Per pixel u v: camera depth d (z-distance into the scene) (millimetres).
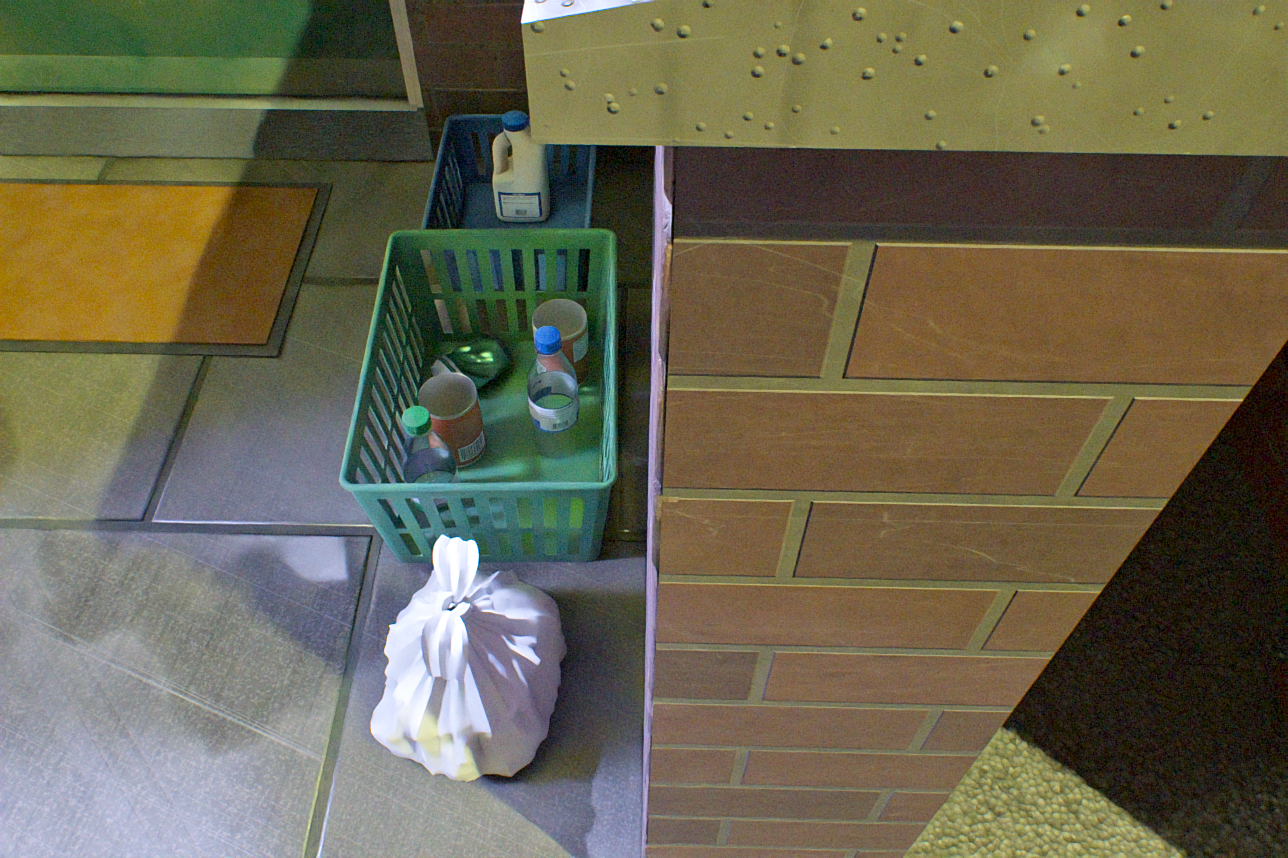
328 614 1244
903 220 324
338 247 1655
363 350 1514
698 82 258
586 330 1402
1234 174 306
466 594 1081
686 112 265
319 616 1242
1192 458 418
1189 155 301
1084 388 385
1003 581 500
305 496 1353
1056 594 509
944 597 514
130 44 1851
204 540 1310
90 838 1081
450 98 1687
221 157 1820
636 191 1740
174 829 1087
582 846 1075
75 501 1346
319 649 1215
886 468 429
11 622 1238
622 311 1566
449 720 1038
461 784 1115
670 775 728
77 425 1425
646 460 1388
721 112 265
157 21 1814
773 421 406
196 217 1686
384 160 1814
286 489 1360
